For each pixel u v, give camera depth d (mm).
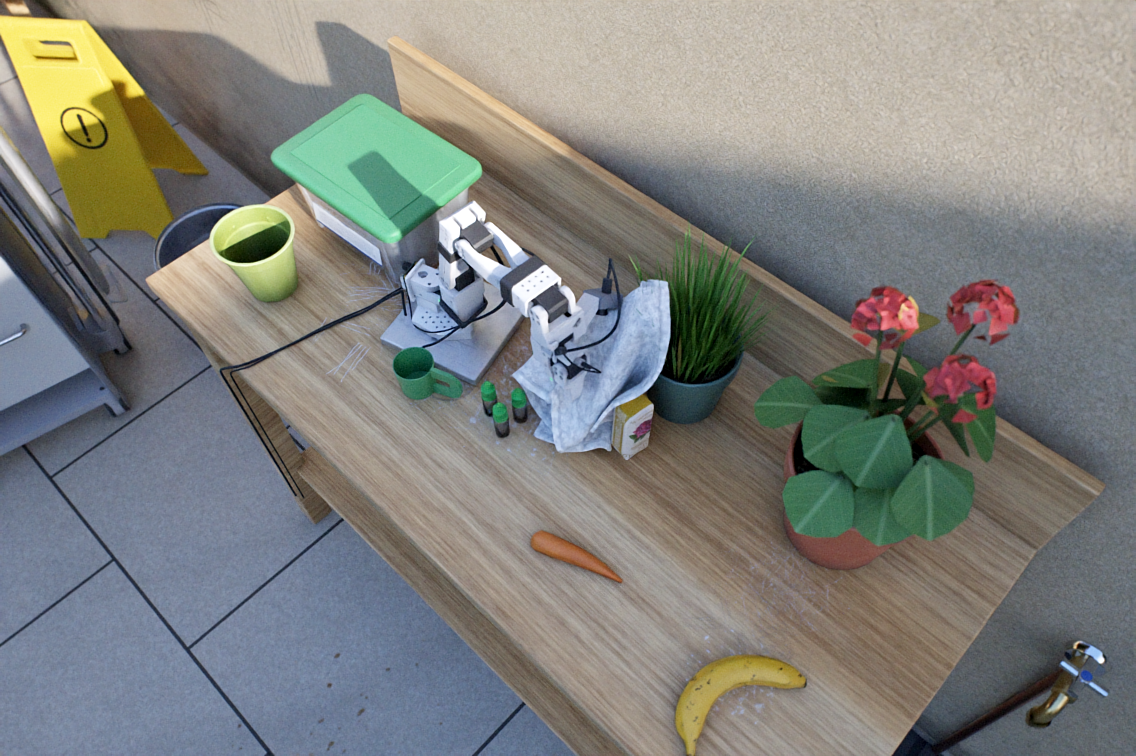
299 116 2040
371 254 1292
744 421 1174
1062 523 1005
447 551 1077
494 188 1432
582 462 1143
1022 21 749
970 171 873
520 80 1321
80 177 2381
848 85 912
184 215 2220
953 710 1590
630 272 1323
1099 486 946
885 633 1012
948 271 971
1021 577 1214
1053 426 1003
